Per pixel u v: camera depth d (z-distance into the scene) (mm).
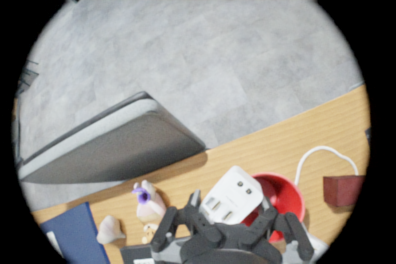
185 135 386
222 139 1075
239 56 1141
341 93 917
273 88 1042
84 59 1588
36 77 1846
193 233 153
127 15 1533
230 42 1178
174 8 1382
